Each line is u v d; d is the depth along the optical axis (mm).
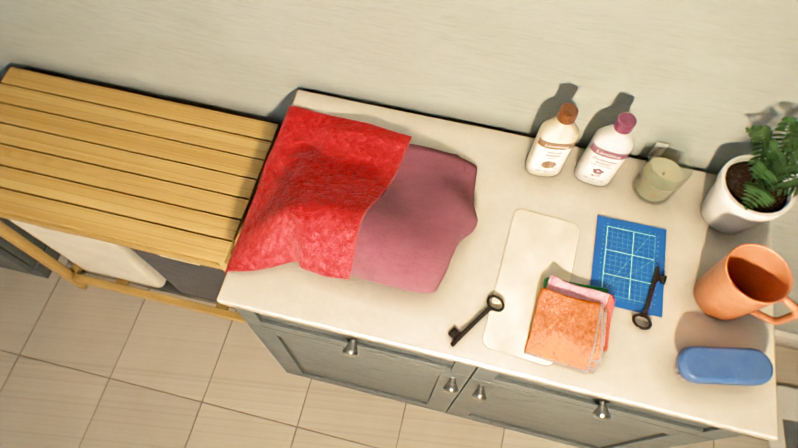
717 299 1012
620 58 1001
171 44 1276
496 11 974
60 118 1421
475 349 1042
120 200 1328
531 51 1035
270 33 1163
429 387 1447
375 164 1171
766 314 1026
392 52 1125
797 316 965
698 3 871
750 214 1030
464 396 1396
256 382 1840
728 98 1024
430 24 1036
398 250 1018
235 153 1384
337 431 1779
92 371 1854
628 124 1013
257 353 1878
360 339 1166
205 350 1882
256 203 1149
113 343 1891
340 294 1085
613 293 1084
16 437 1771
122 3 1193
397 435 1774
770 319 1018
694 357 983
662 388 1015
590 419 1313
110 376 1849
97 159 1373
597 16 935
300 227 1033
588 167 1138
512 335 1051
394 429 1781
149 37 1273
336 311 1071
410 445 1762
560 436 1619
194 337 1900
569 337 1027
